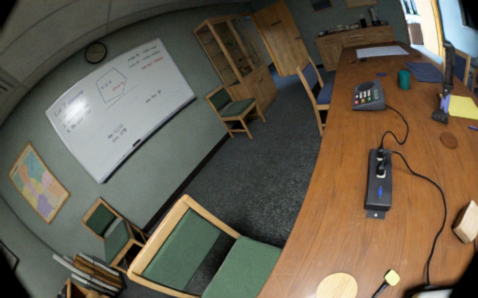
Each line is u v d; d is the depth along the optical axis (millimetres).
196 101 2292
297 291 241
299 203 1188
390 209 266
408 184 270
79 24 664
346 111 685
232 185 1769
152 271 410
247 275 515
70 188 1011
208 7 2312
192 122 2254
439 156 224
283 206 1243
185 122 2171
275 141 2048
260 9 3211
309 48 3348
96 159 1286
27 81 460
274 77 4656
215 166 2253
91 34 954
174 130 2051
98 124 1305
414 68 566
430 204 177
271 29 3376
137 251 1433
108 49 1282
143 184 1718
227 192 1711
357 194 368
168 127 1986
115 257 912
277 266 325
